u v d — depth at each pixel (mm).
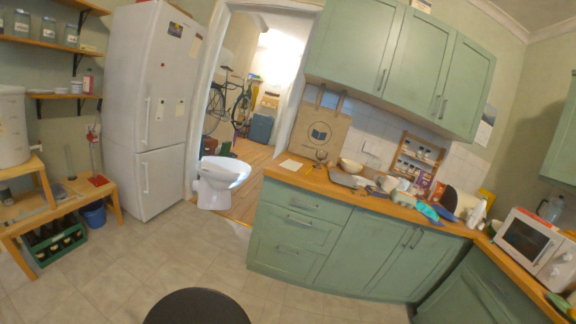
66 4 385
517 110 920
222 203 1782
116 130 954
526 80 812
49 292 385
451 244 867
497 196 1032
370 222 899
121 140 969
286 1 1074
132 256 892
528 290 343
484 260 649
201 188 1651
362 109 1263
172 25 824
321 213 914
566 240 310
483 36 873
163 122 1135
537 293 307
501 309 433
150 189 1181
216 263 1174
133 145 966
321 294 1177
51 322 298
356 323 967
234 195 2182
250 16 2445
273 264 1085
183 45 1004
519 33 739
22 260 322
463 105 853
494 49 880
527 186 765
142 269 852
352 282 1046
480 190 1208
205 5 1153
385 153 1328
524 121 848
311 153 1233
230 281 1073
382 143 1310
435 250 895
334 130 1163
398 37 818
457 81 819
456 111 875
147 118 922
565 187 402
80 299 472
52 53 454
